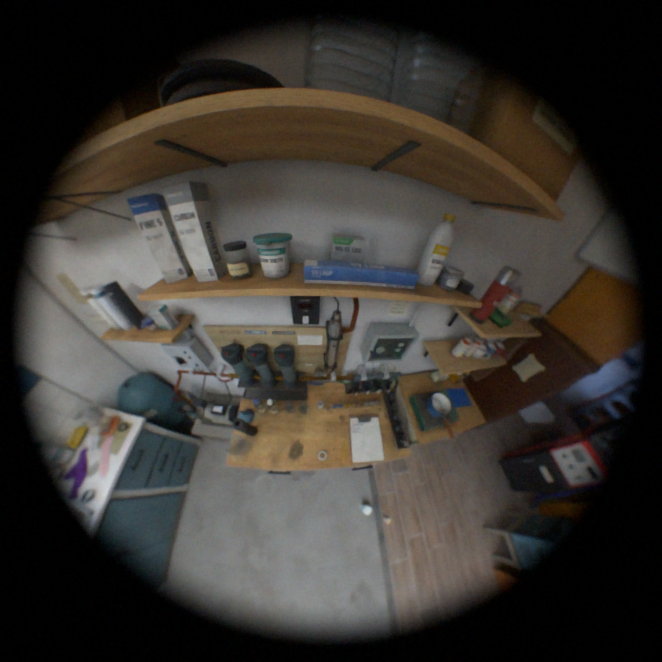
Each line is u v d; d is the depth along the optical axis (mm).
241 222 394
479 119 132
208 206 288
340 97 98
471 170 175
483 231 423
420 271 433
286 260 382
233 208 361
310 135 174
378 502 1007
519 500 775
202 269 351
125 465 464
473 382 1383
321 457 753
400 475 1183
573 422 1252
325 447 798
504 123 101
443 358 772
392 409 978
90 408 494
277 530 796
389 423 923
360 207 395
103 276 394
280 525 829
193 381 1135
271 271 380
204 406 951
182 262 368
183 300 562
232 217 379
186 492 853
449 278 434
